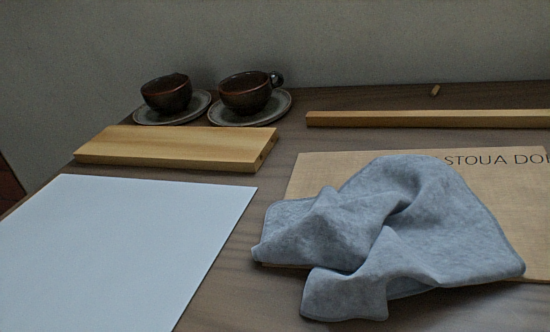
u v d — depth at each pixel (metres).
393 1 0.674
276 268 0.428
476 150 0.528
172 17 0.825
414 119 0.600
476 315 0.348
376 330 0.352
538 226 0.409
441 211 0.429
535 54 0.650
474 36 0.663
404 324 0.352
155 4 0.821
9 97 1.125
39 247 0.525
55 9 0.910
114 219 0.546
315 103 0.731
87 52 0.947
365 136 0.611
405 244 0.410
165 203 0.555
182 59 0.872
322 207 0.414
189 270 0.444
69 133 1.127
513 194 0.452
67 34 0.937
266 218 0.489
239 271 0.434
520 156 0.503
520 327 0.333
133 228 0.522
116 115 1.029
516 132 0.551
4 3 0.948
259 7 0.754
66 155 1.185
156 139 0.684
